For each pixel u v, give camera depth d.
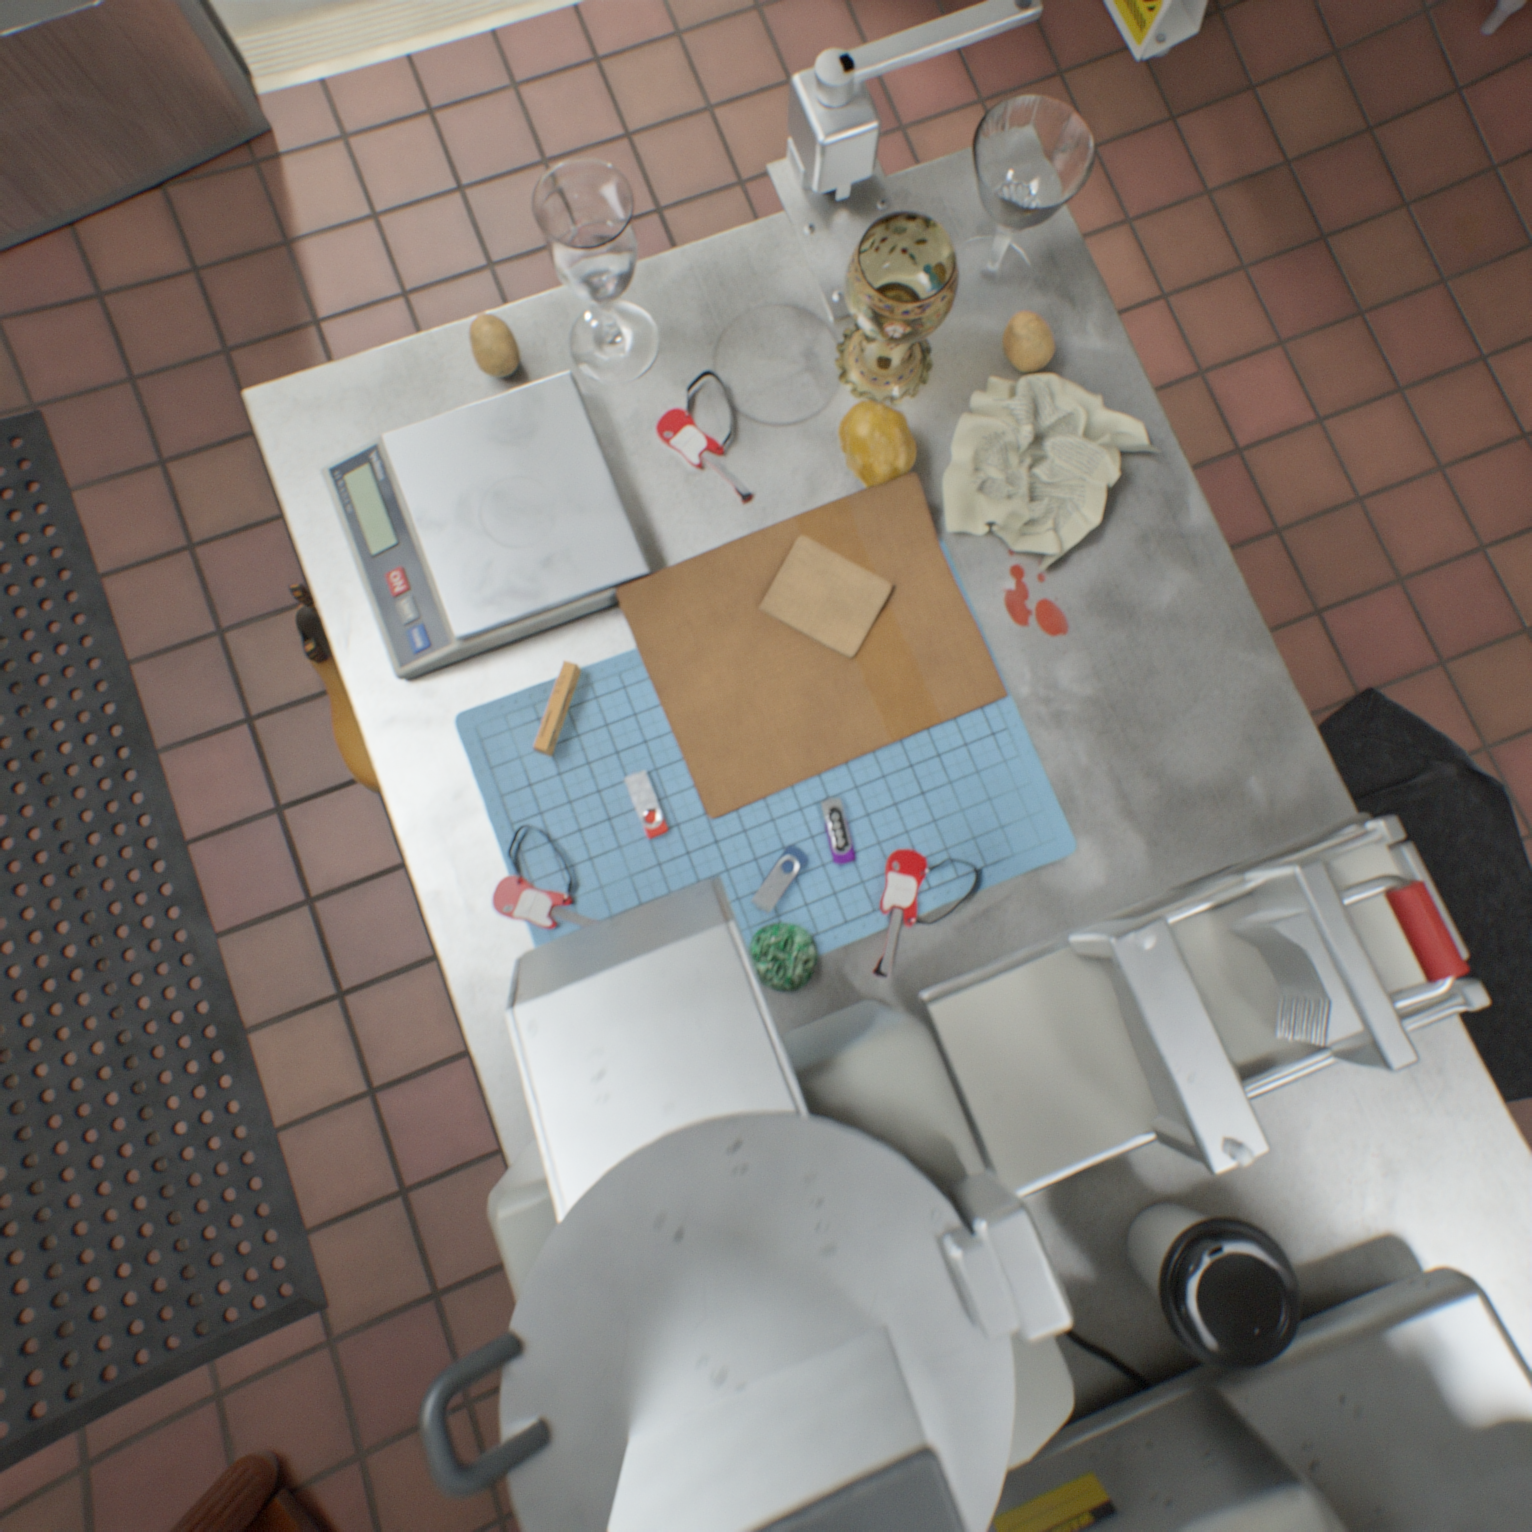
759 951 0.896
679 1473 0.467
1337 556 1.956
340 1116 1.738
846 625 0.957
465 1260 1.709
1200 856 0.945
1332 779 0.961
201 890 1.788
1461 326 2.039
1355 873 0.902
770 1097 0.565
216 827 1.808
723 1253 0.537
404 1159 1.731
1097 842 0.944
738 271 1.023
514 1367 0.525
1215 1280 0.766
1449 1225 0.901
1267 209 2.067
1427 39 2.130
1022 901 0.933
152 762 1.817
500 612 0.913
